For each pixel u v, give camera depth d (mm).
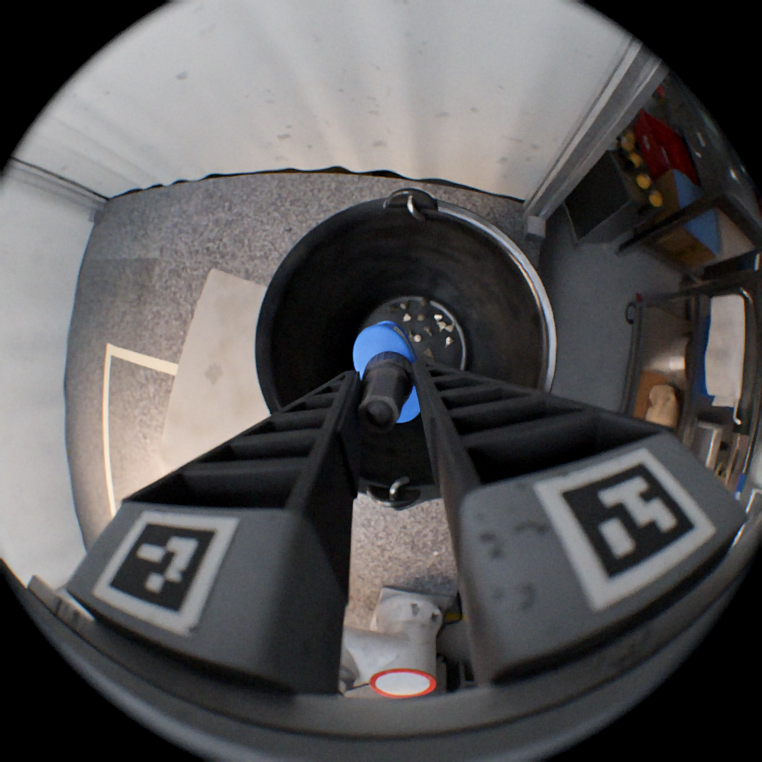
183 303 628
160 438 647
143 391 650
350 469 65
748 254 523
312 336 430
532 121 304
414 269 457
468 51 216
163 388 641
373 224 333
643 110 790
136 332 650
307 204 588
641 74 104
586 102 225
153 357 643
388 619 520
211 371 619
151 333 643
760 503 296
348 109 377
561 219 1172
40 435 596
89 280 679
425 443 421
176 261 629
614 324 1157
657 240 907
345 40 227
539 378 305
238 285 606
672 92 368
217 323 614
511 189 513
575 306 1181
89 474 702
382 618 534
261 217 600
